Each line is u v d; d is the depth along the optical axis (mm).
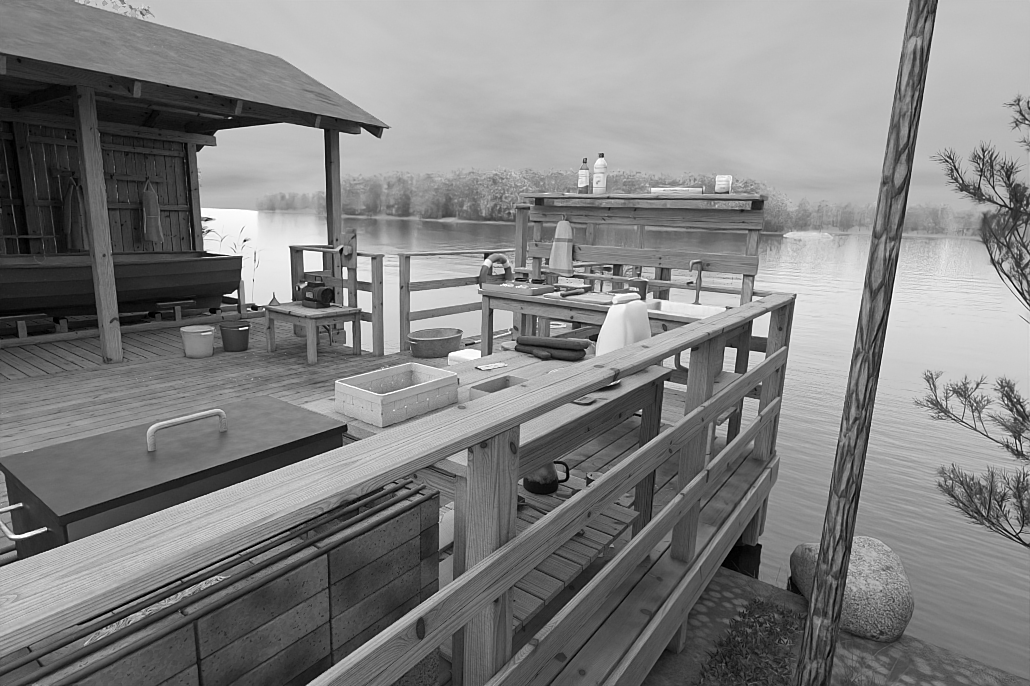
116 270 5729
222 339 5511
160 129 7906
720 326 2166
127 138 7700
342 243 5440
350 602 1069
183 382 4508
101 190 4712
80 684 719
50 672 728
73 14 5285
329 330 5888
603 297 3504
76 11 5418
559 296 3490
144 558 613
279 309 5307
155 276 6069
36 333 5995
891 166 1606
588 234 5647
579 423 1661
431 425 1033
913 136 1578
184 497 887
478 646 1227
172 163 8189
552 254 3994
